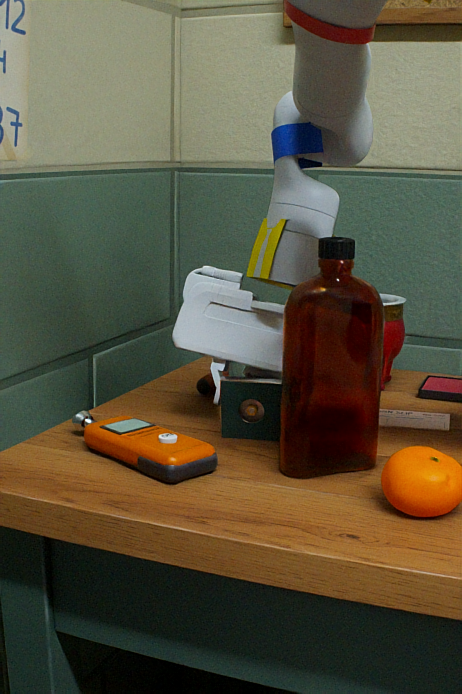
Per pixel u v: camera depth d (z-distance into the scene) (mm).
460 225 1147
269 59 1207
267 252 894
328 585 649
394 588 628
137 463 810
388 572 628
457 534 679
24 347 986
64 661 842
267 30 1200
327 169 1207
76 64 1020
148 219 1220
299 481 795
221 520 709
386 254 1196
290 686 727
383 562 633
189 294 926
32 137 959
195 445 807
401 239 1183
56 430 932
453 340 1182
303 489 777
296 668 721
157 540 703
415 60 1126
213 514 720
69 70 1008
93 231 1094
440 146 1136
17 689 846
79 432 927
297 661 719
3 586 823
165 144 1243
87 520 728
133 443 816
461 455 863
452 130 1125
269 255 890
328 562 646
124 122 1135
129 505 736
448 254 1161
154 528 702
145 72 1170
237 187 1264
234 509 731
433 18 1086
